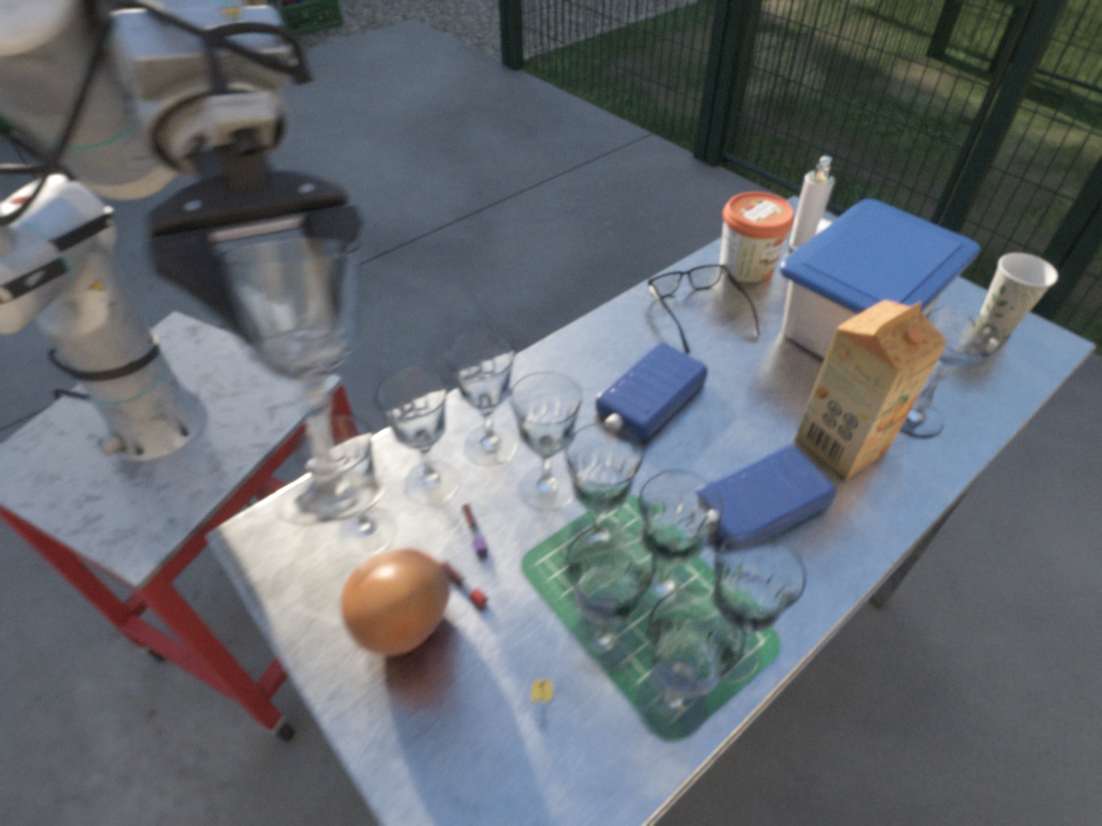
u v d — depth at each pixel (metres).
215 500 1.065
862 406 0.825
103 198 3.027
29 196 0.482
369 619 0.661
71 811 1.408
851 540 0.845
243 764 1.470
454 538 0.855
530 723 0.706
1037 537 1.817
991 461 0.927
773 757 1.467
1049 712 1.516
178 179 3.124
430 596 0.676
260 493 1.750
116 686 1.584
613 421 0.944
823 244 1.030
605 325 1.117
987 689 1.554
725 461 0.929
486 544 0.837
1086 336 2.342
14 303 0.814
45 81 0.462
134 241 2.797
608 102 3.582
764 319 1.122
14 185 3.122
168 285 2.596
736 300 1.155
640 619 0.778
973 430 0.960
